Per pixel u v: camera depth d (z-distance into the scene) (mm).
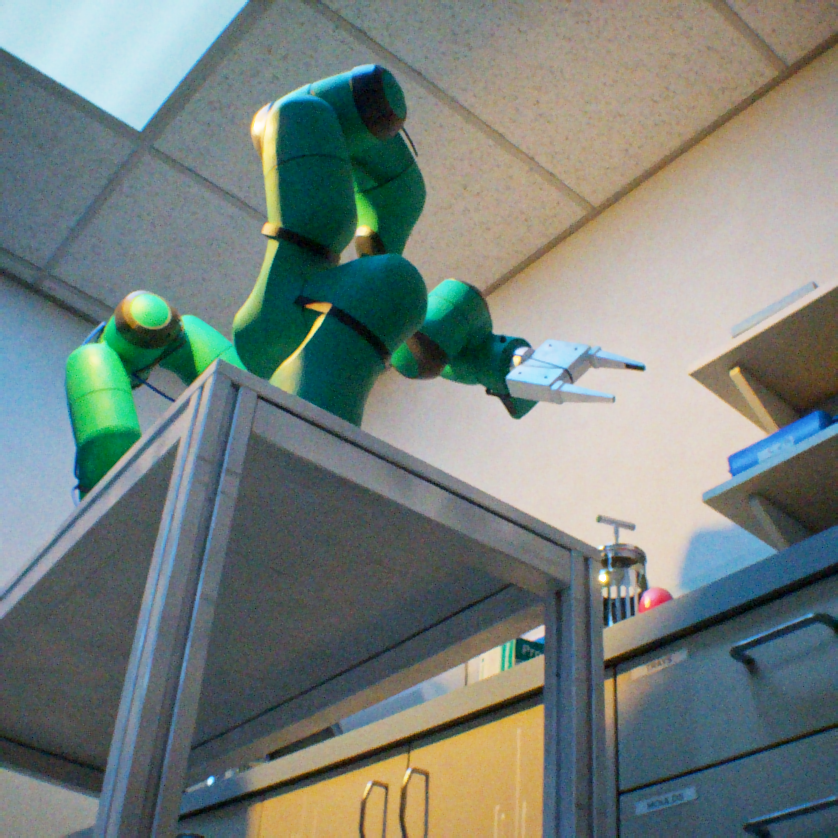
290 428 845
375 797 1363
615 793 1057
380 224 1536
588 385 2393
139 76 2421
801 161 2148
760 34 2226
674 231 2395
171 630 691
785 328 1687
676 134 2465
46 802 2381
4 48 2362
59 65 2400
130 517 927
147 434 909
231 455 793
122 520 932
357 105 1363
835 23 2180
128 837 603
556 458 2365
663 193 2495
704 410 2059
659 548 1987
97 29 2318
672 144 2489
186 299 3025
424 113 2472
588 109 2430
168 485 882
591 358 1601
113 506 915
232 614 1144
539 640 2128
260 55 2366
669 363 2205
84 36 2334
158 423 894
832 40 2210
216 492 772
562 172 2584
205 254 2880
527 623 1034
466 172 2605
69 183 2697
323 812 1437
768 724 951
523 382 1587
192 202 2733
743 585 1037
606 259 2561
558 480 2324
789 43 2236
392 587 1071
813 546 989
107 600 1142
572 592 964
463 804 1227
